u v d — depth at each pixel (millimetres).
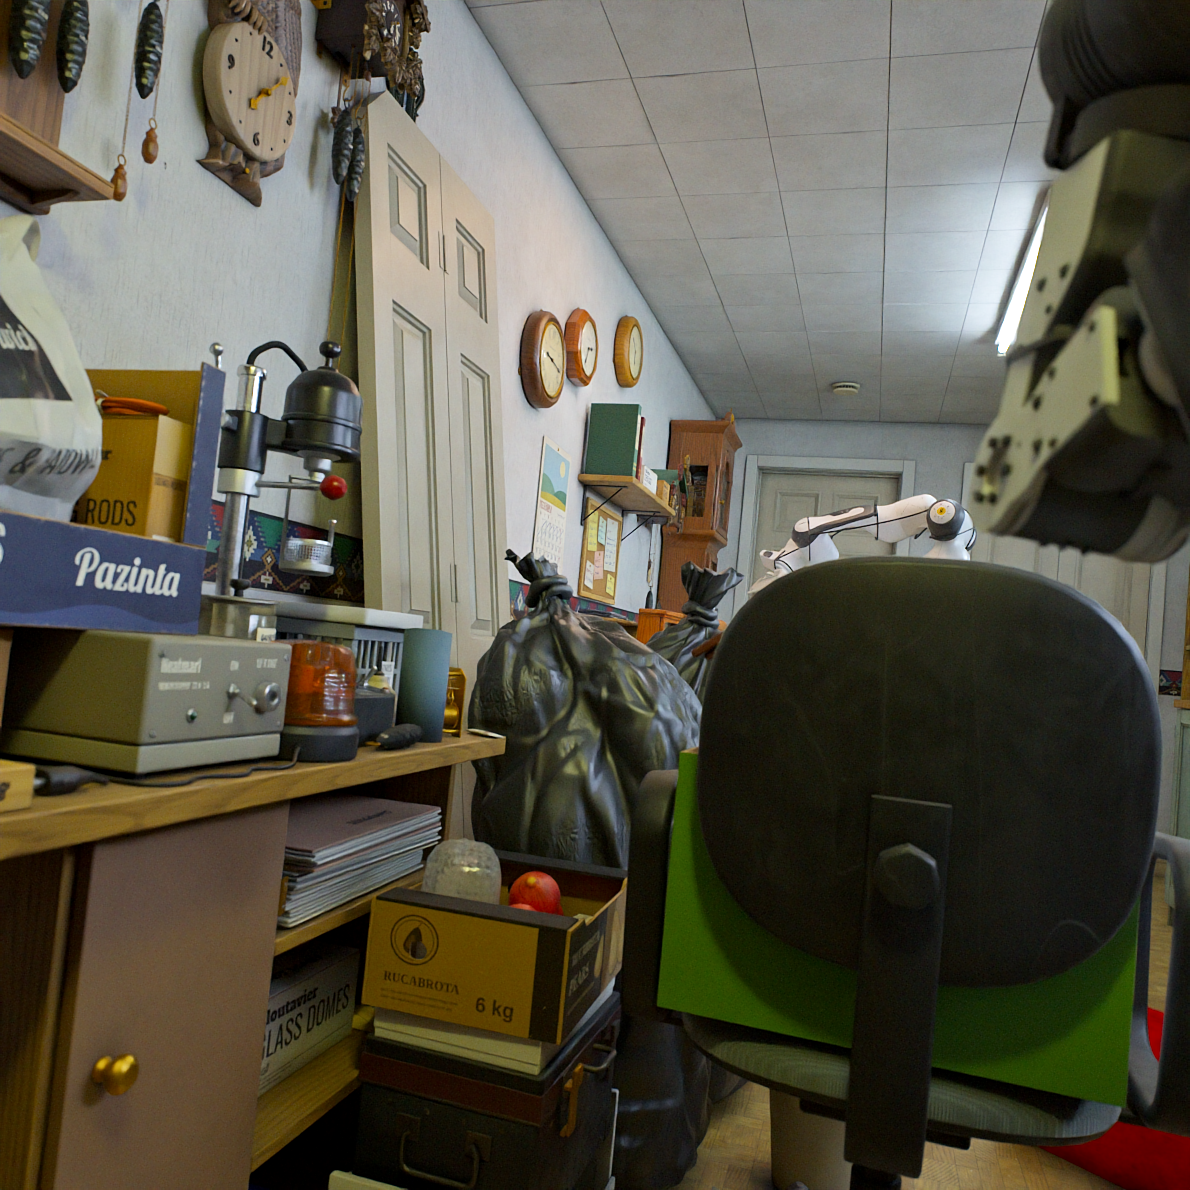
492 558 2176
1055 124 470
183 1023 902
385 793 1513
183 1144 916
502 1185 1121
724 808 943
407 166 1878
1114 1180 1720
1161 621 4899
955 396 4751
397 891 1210
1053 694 845
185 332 1396
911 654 874
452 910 1156
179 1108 907
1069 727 843
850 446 5403
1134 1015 1151
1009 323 3522
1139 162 405
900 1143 853
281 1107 1150
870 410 5151
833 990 964
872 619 886
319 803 1381
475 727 1625
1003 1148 1814
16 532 752
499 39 2276
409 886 1353
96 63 1208
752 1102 1905
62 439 788
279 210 1582
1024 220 2907
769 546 5592
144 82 1194
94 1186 810
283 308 1613
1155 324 352
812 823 907
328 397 1286
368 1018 1411
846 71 2271
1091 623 841
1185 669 4715
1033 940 848
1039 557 5087
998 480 452
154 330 1338
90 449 819
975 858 860
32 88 1095
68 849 776
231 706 913
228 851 947
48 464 786
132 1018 837
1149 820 837
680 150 2695
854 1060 864
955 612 863
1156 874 4830
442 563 1897
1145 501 418
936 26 2084
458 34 2140
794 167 2728
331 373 1302
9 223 834
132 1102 845
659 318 4057
